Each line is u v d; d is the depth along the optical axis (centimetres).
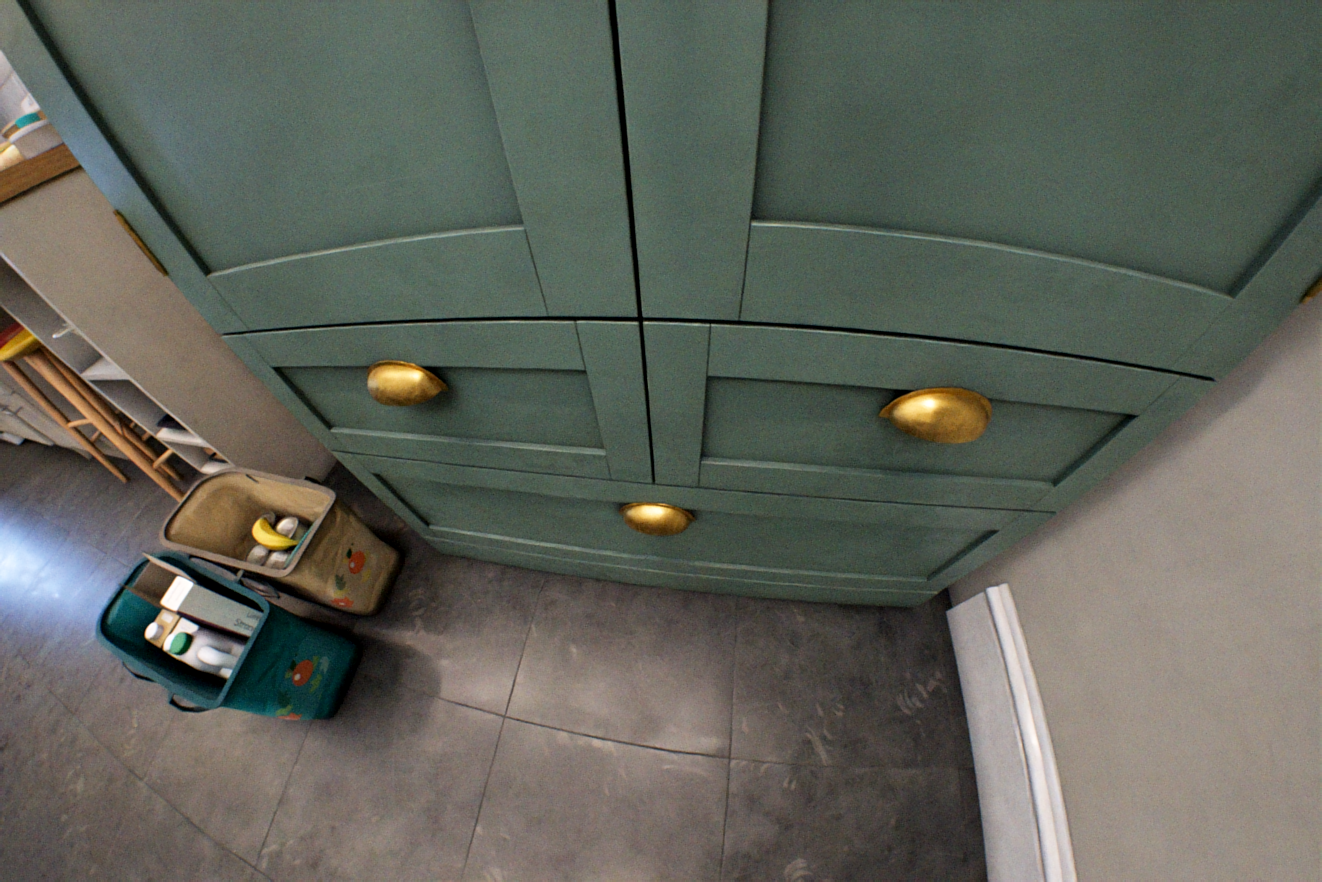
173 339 58.7
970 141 15.6
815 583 62.5
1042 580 45.9
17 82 46.0
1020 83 12.9
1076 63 11.4
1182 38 8.7
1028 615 47.4
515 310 28.5
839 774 51.8
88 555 85.9
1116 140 13.0
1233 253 14.1
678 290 25.3
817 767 53.0
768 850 46.2
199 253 27.6
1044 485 34.3
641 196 20.8
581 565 71.7
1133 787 25.4
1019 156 15.3
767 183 19.7
